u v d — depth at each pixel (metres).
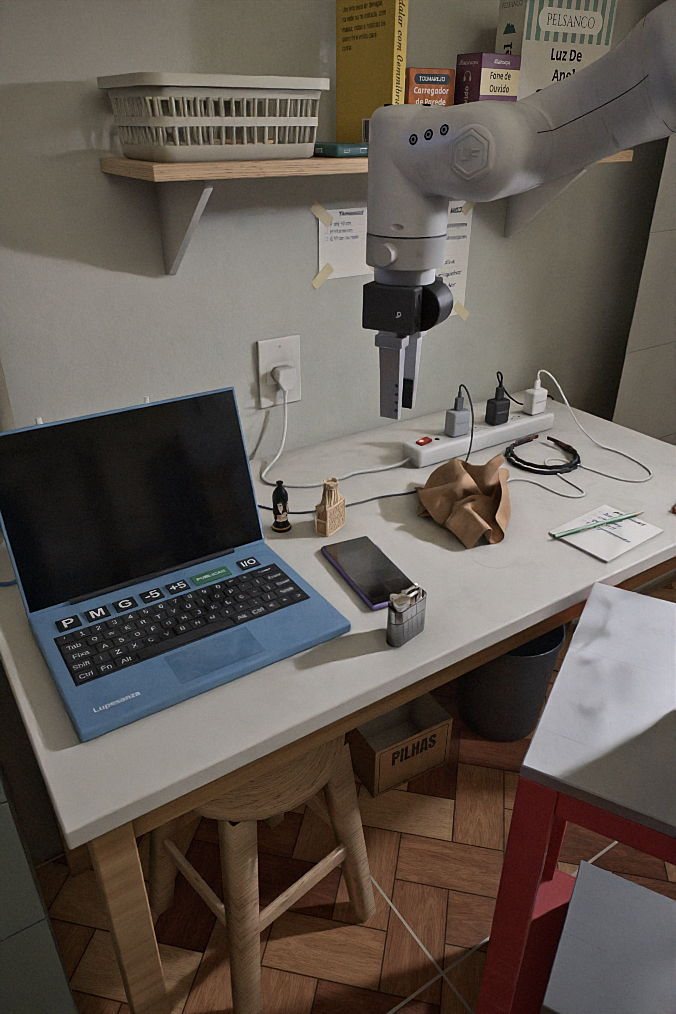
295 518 1.083
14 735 1.244
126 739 0.697
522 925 0.748
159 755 0.680
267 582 0.907
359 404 1.368
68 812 0.624
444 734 1.557
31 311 0.979
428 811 1.501
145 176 0.827
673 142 1.367
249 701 0.743
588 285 1.592
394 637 0.812
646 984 0.902
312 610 0.856
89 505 0.863
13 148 0.891
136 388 1.108
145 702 0.721
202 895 1.132
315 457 1.278
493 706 1.610
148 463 0.895
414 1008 1.168
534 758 0.659
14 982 0.959
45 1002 1.009
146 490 0.897
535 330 1.557
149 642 0.801
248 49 0.995
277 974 1.214
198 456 0.928
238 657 0.781
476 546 1.014
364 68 0.992
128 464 0.882
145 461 0.892
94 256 0.995
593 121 0.604
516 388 1.600
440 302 0.663
